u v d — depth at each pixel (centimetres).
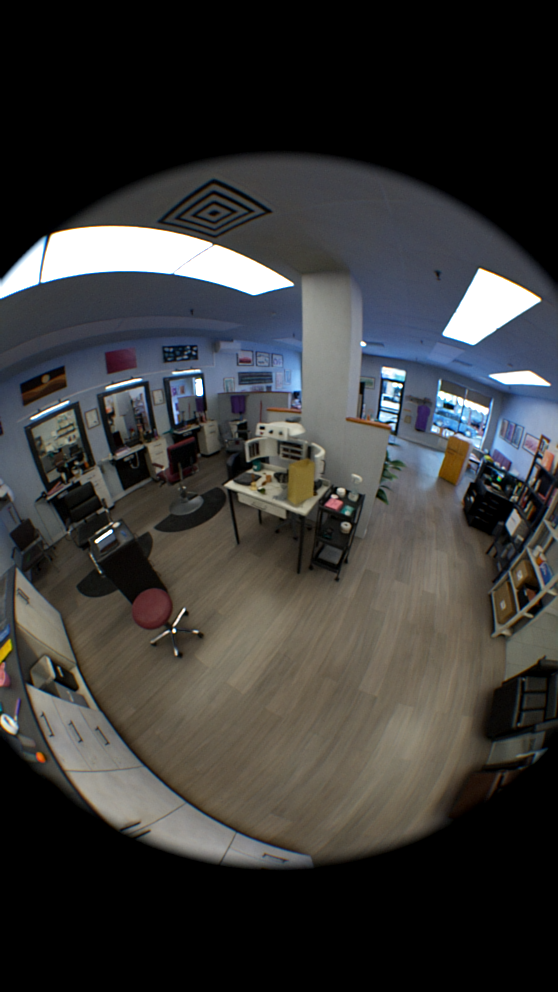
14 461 125.8
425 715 75.6
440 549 220.4
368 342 384.3
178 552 228.7
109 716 67.2
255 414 437.7
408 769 40.1
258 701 106.2
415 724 72.3
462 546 219.7
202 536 252.8
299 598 182.5
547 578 61.6
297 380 745.2
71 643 107.8
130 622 147.6
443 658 111.7
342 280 103.1
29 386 106.5
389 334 278.5
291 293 162.9
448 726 58.4
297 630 156.0
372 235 37.9
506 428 345.6
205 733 80.3
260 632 154.7
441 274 50.2
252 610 172.3
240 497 190.8
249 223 37.6
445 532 246.6
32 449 152.0
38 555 143.6
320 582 196.7
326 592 186.7
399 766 45.4
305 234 50.6
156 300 124.6
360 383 200.2
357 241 49.2
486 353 157.0
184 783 39.2
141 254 40.3
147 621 106.3
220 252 68.0
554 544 71.6
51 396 152.5
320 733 83.4
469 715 56.8
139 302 113.7
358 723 85.8
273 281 129.8
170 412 372.4
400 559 214.2
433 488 356.3
